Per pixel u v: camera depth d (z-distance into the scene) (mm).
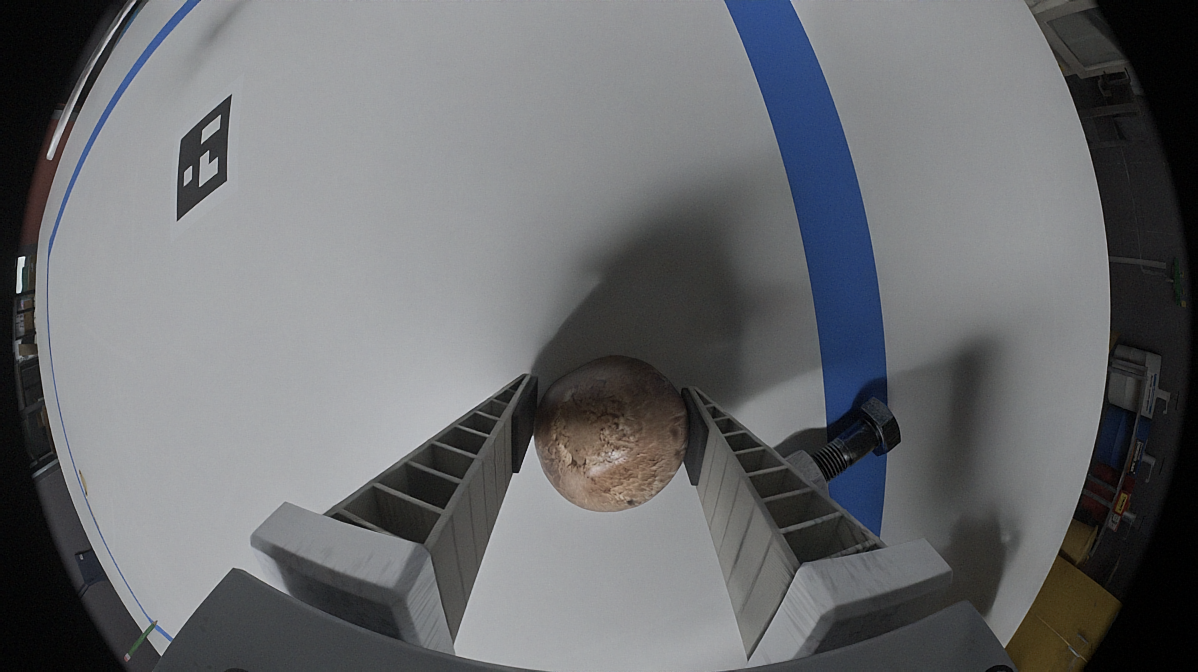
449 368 136
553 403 117
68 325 107
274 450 136
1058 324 154
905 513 156
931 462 153
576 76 127
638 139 131
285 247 127
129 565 139
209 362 129
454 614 54
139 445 130
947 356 147
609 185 132
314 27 116
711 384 141
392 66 122
